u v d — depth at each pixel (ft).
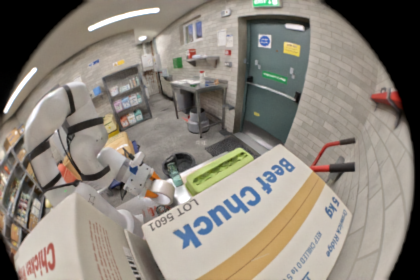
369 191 0.552
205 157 6.354
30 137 0.243
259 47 3.441
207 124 7.636
